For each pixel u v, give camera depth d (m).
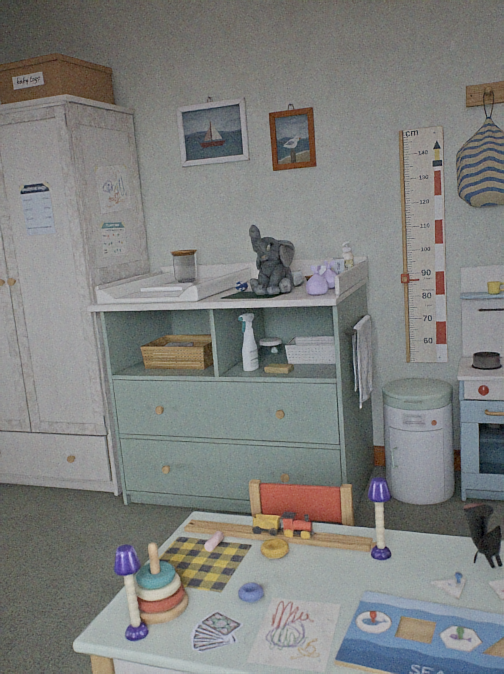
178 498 2.784
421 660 1.036
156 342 2.954
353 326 2.646
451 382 2.905
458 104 2.665
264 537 1.462
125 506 2.872
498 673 0.996
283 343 3.105
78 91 2.808
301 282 2.792
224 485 2.691
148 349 2.806
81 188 2.739
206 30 2.955
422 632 1.110
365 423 2.875
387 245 2.877
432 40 2.649
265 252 2.468
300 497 1.699
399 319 2.926
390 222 2.853
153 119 3.130
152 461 2.789
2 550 2.573
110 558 2.443
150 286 2.804
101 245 2.882
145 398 2.735
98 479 2.986
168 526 2.655
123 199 3.053
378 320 2.960
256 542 1.459
